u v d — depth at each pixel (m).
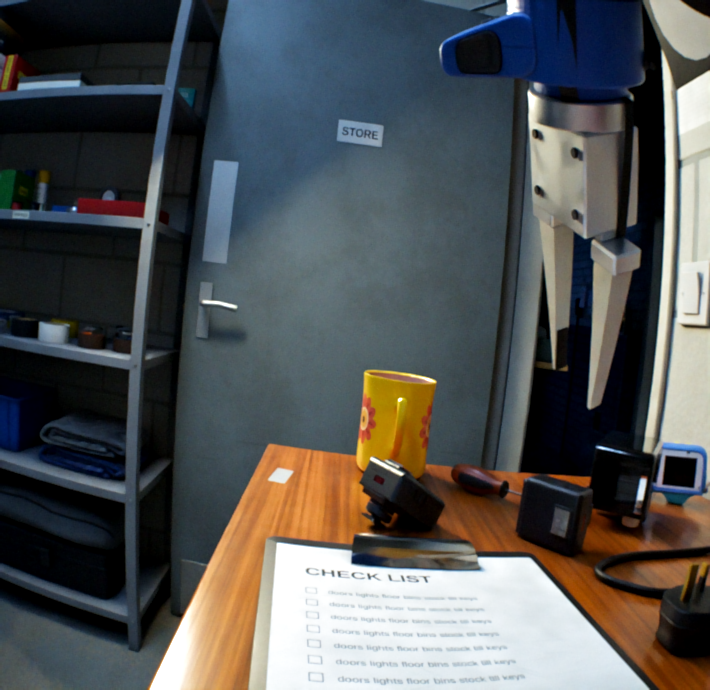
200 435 1.848
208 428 1.847
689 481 0.594
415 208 1.834
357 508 0.527
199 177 1.810
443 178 1.832
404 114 1.819
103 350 1.643
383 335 1.849
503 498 0.607
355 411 1.858
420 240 1.839
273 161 1.814
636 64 0.266
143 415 2.020
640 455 0.504
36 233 1.979
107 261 1.992
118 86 1.517
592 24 0.253
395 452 0.611
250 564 0.377
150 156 1.979
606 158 0.298
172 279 2.001
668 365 0.812
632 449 0.514
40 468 1.586
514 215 1.906
